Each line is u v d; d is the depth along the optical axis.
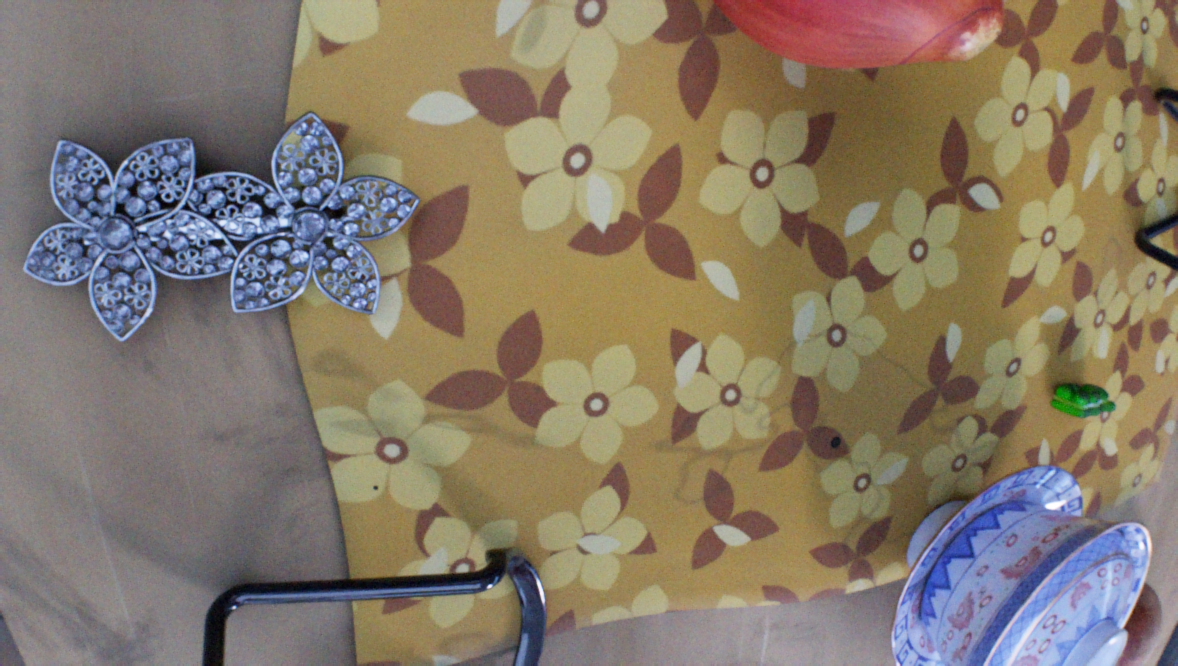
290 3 0.178
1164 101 0.298
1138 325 0.354
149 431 0.201
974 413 0.326
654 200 0.232
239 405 0.208
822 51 0.176
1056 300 0.321
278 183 0.184
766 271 0.257
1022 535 0.288
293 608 0.237
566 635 0.284
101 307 0.185
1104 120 0.295
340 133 0.191
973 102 0.265
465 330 0.223
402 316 0.214
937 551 0.305
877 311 0.283
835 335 0.280
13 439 0.186
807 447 0.295
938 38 0.166
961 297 0.297
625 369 0.250
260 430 0.213
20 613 0.201
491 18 0.195
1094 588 0.269
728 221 0.244
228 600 0.220
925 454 0.323
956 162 0.272
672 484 0.276
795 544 0.312
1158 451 0.409
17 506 0.192
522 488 0.251
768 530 0.303
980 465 0.340
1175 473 0.435
